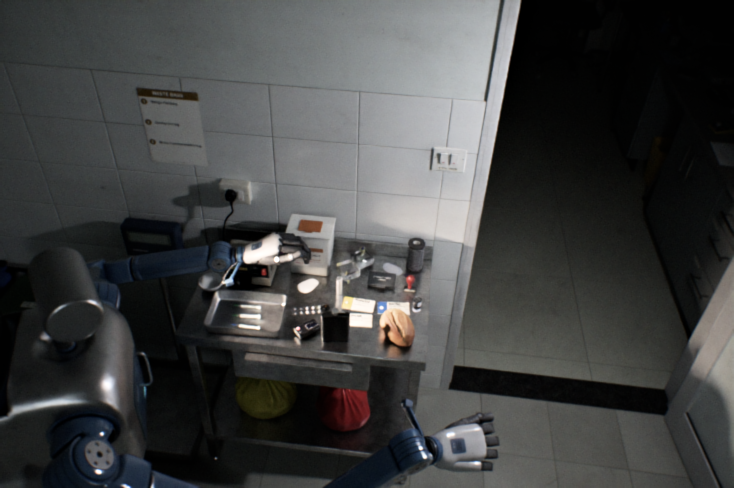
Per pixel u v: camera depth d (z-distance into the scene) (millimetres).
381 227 2434
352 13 1935
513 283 3573
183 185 2422
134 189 2464
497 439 1642
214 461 2694
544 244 3841
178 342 2175
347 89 2095
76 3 2026
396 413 2660
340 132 2193
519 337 3265
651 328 3337
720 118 3313
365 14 1932
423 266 2447
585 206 4147
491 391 3002
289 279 2374
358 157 2248
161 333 2993
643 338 3282
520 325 3329
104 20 2049
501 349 3200
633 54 5957
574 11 5472
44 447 1431
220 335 2156
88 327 1352
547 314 3395
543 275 3630
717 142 3125
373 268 2432
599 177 4410
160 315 2912
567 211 4101
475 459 1557
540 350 3202
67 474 1303
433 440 1520
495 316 3374
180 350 2940
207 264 2175
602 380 3069
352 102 2116
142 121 2265
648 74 4152
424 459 1440
